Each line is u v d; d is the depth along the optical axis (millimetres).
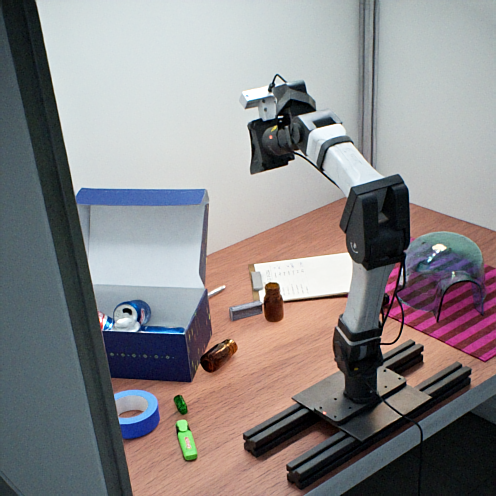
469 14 2159
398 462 2719
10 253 1118
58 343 1114
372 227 1402
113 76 1984
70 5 1855
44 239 1006
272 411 1754
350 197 1402
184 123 2160
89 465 1218
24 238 1056
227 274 2278
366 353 1629
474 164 2328
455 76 2264
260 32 2199
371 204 1385
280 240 2426
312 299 2129
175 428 1732
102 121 2012
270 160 1680
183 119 2154
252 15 2162
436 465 2694
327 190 2586
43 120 945
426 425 1711
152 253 1981
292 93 1550
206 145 2231
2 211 1078
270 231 2481
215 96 2188
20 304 1170
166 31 2026
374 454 1632
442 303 2054
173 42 2049
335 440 1598
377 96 2505
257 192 2409
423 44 2304
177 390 1844
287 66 2298
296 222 2519
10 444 1526
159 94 2081
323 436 1673
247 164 2345
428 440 2798
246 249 2395
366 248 1413
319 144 1486
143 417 1708
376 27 2392
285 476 1584
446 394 1736
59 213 1003
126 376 1895
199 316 1899
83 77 1938
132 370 1882
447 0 2193
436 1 2220
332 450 1574
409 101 2418
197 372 1896
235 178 2338
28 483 1537
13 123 939
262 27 2196
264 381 1847
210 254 2387
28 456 1462
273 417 1671
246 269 2293
